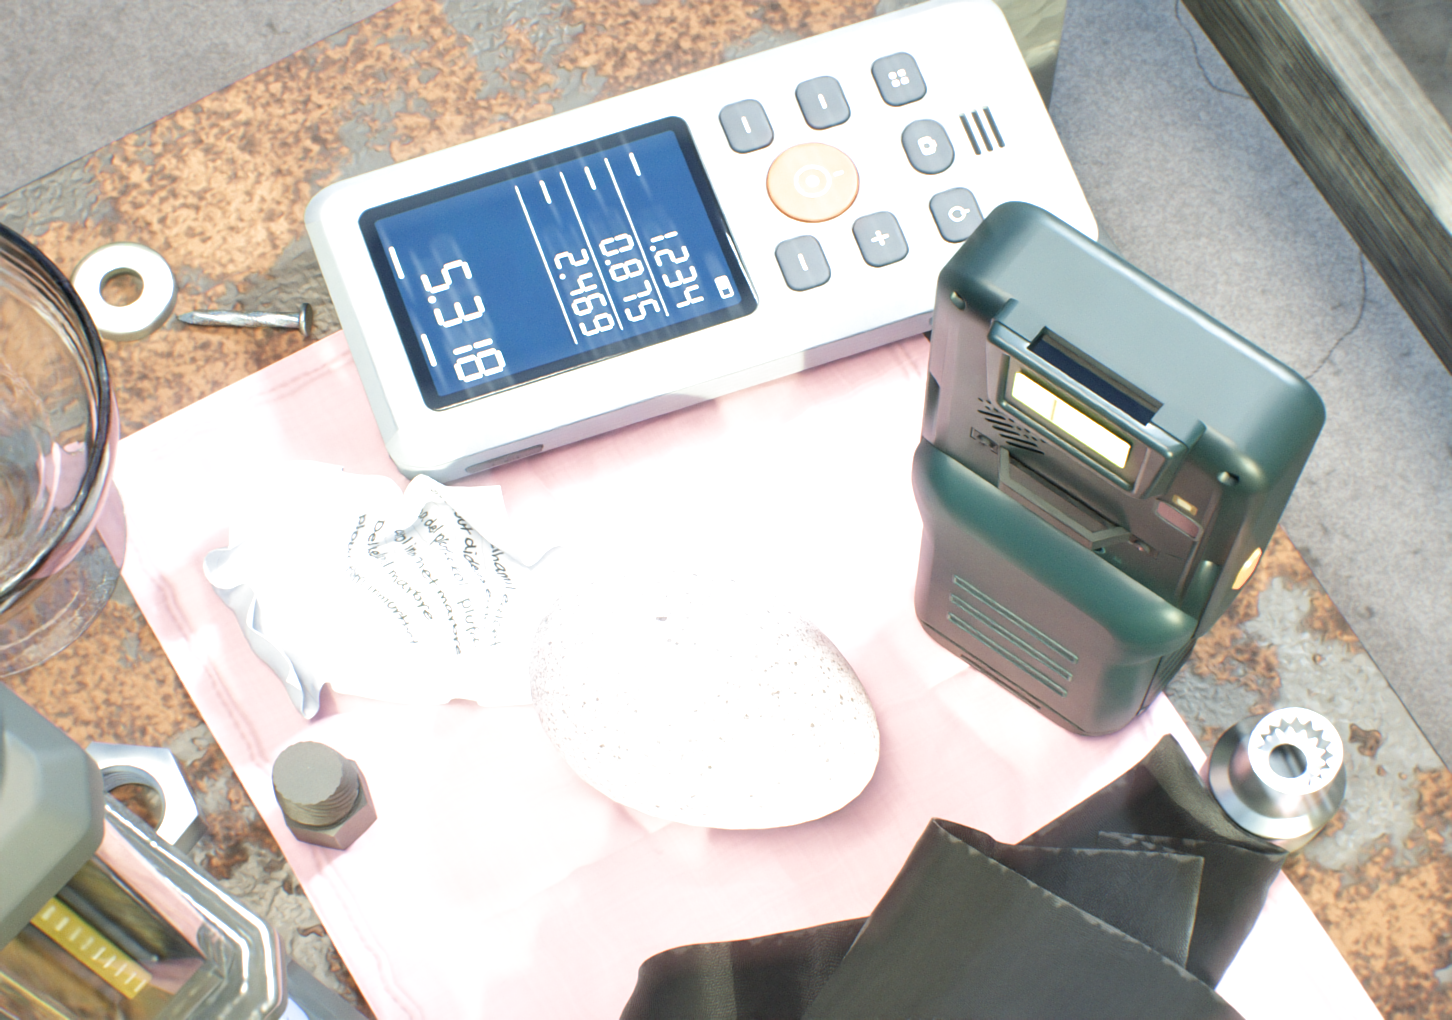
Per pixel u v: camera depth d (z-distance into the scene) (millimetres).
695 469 822
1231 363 612
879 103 817
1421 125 1260
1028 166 812
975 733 801
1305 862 791
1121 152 1599
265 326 834
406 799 800
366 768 802
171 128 853
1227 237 1585
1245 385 611
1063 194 810
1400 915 787
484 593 802
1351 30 1272
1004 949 771
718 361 800
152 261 836
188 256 842
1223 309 1575
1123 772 798
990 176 811
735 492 820
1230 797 771
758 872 793
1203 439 609
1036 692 785
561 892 791
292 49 1625
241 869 797
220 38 1628
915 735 801
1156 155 1598
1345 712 801
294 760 760
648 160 814
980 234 625
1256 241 1584
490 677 807
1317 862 791
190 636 813
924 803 797
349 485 802
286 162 849
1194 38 1616
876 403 826
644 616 752
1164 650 709
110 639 814
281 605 811
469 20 860
